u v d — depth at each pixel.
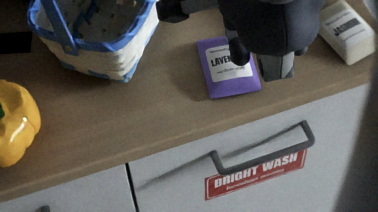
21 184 0.923
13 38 1.055
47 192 0.985
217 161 1.037
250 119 0.979
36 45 1.047
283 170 1.175
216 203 1.188
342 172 1.265
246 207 1.241
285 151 1.041
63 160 0.940
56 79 1.011
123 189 1.048
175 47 1.032
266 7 0.600
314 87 0.984
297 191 1.262
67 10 1.010
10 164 0.916
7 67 1.027
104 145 0.949
